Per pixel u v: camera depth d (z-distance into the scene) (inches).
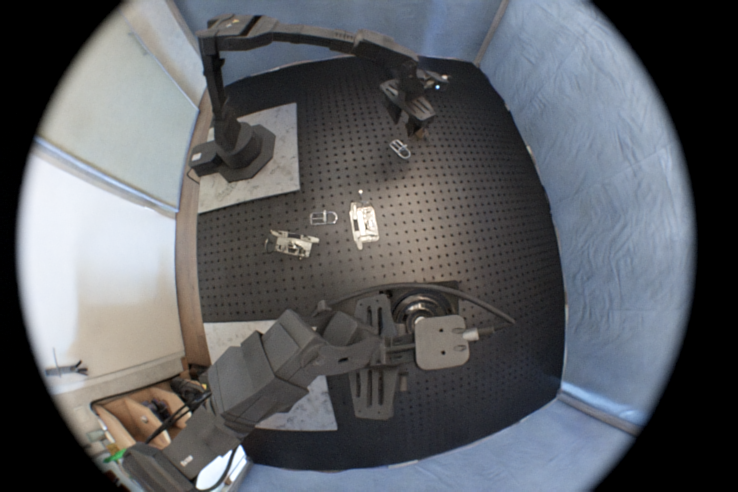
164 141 42.60
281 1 14.34
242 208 22.42
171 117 43.58
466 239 21.67
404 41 23.95
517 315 20.25
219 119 15.54
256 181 22.34
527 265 21.13
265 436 18.16
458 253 21.45
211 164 21.46
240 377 5.27
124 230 30.92
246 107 24.92
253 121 23.80
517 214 22.11
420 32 21.96
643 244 7.71
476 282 20.96
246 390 4.84
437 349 6.49
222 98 13.84
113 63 13.44
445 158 23.18
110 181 25.31
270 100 24.97
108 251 25.63
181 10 8.92
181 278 48.69
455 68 26.23
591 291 15.84
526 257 21.28
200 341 46.01
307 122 24.10
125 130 26.60
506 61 19.91
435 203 22.30
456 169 22.96
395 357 7.59
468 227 21.88
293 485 14.39
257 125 23.26
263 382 4.84
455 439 17.86
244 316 20.59
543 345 19.46
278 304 20.80
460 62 26.63
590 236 15.83
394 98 15.63
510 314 20.30
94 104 13.91
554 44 10.27
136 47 17.86
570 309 19.49
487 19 16.64
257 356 5.59
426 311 19.90
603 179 12.40
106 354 19.12
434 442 17.93
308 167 23.05
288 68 26.19
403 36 22.88
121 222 29.95
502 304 20.51
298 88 25.23
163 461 2.99
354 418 18.78
